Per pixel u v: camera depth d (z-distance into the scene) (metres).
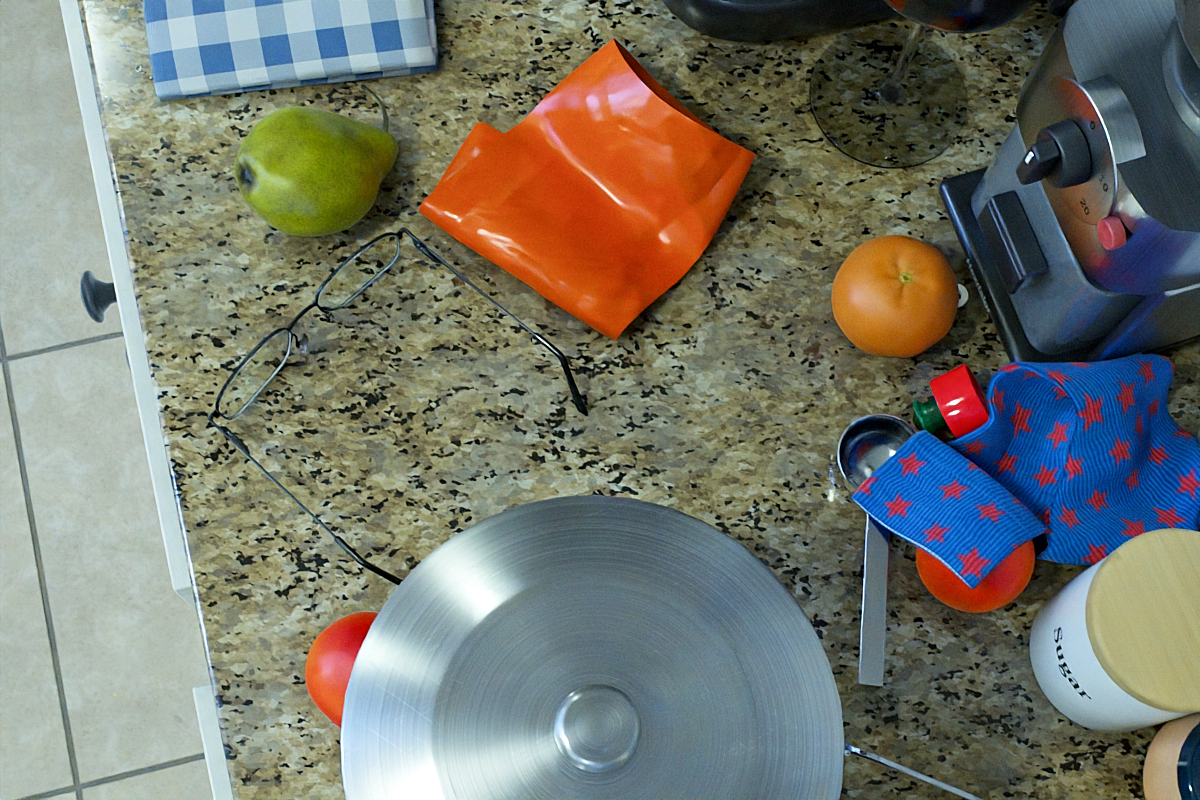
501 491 0.877
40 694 1.730
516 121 0.938
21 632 1.747
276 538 0.864
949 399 0.868
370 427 0.883
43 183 1.891
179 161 0.921
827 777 0.647
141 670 1.742
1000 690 0.860
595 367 0.899
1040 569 0.879
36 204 1.883
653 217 0.916
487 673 0.641
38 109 1.917
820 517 0.881
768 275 0.919
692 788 0.632
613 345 0.903
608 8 0.961
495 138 0.929
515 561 0.659
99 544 1.777
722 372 0.902
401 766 0.635
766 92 0.951
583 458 0.884
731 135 0.942
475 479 0.878
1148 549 0.773
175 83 0.925
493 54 0.949
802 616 0.666
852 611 0.868
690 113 0.943
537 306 0.907
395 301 0.904
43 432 1.809
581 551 0.661
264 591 0.856
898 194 0.937
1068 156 0.737
